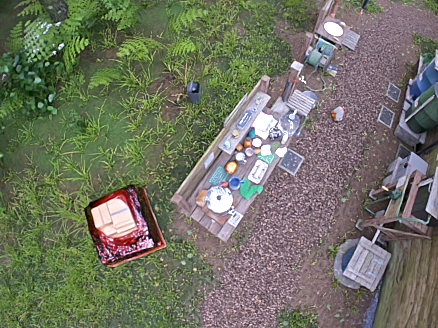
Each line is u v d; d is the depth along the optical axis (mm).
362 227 3361
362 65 4447
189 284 3155
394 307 2510
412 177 2540
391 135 3920
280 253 3302
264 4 4929
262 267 3239
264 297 3090
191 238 3379
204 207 2509
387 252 2924
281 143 2998
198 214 2715
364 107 4105
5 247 3021
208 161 2550
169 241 3360
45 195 3435
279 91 4185
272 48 4528
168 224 3442
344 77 4321
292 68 2890
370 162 3750
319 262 3243
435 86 2833
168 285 3143
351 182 3641
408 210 2337
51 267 3097
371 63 4480
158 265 3239
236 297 3094
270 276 3193
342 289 3088
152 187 3623
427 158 3331
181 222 3455
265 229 3421
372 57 4540
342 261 3210
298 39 4631
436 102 2822
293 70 2909
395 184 2911
